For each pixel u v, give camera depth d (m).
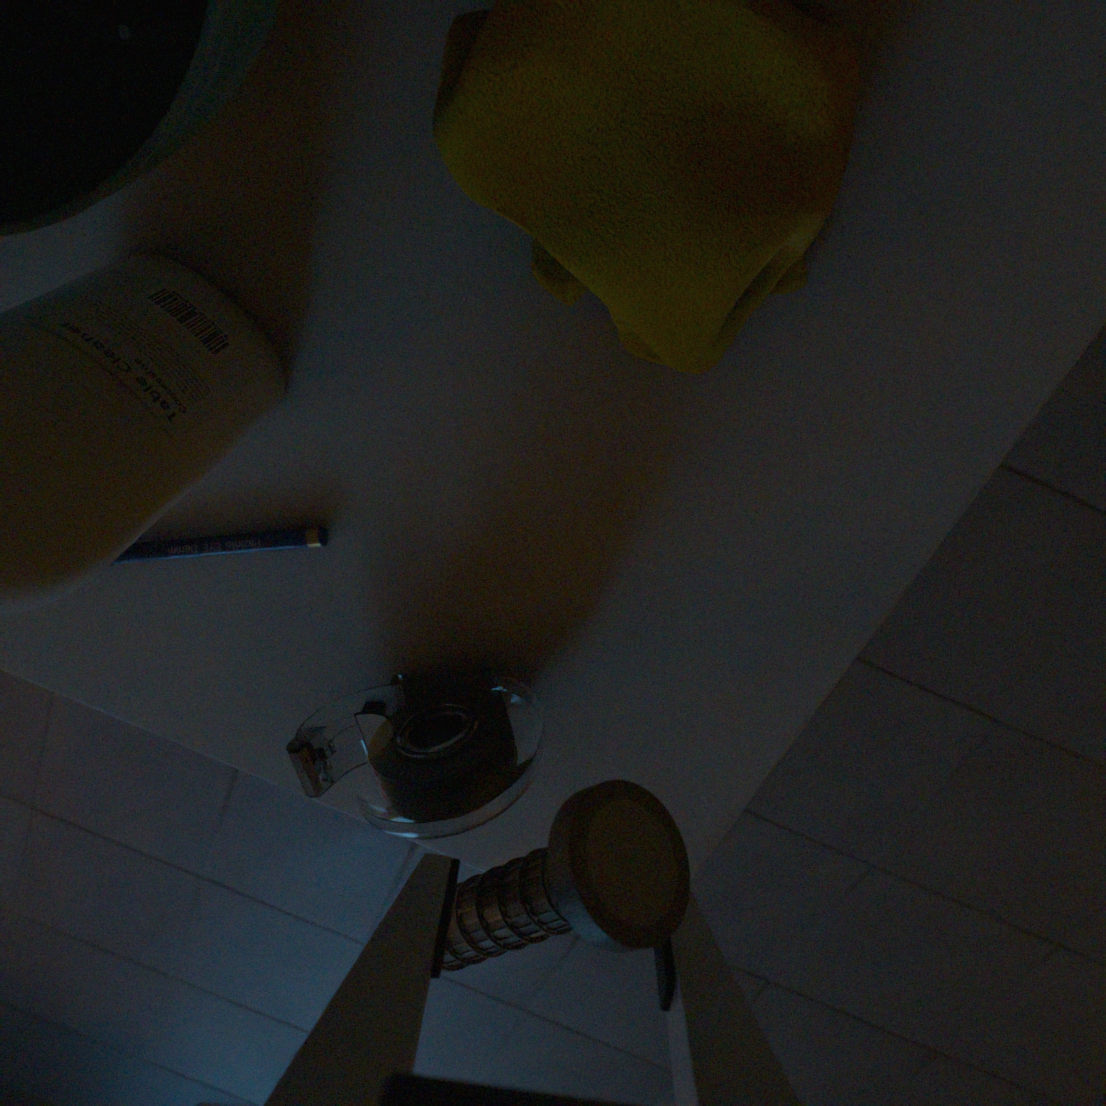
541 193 0.281
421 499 0.378
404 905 0.223
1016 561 1.168
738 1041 0.197
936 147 0.291
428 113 0.310
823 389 0.332
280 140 0.321
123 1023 1.948
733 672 0.393
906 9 0.276
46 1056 2.055
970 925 1.458
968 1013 1.549
